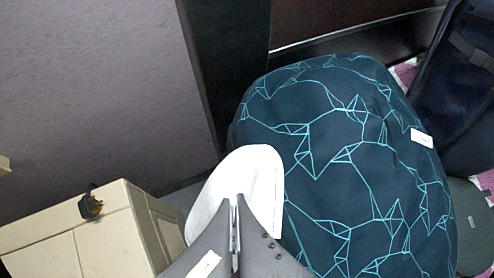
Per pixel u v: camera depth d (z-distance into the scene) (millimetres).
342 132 234
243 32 306
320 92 255
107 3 271
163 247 464
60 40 274
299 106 268
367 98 249
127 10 295
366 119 231
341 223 221
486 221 377
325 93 253
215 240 111
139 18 315
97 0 260
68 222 375
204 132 682
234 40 311
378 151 230
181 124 595
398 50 596
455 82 337
